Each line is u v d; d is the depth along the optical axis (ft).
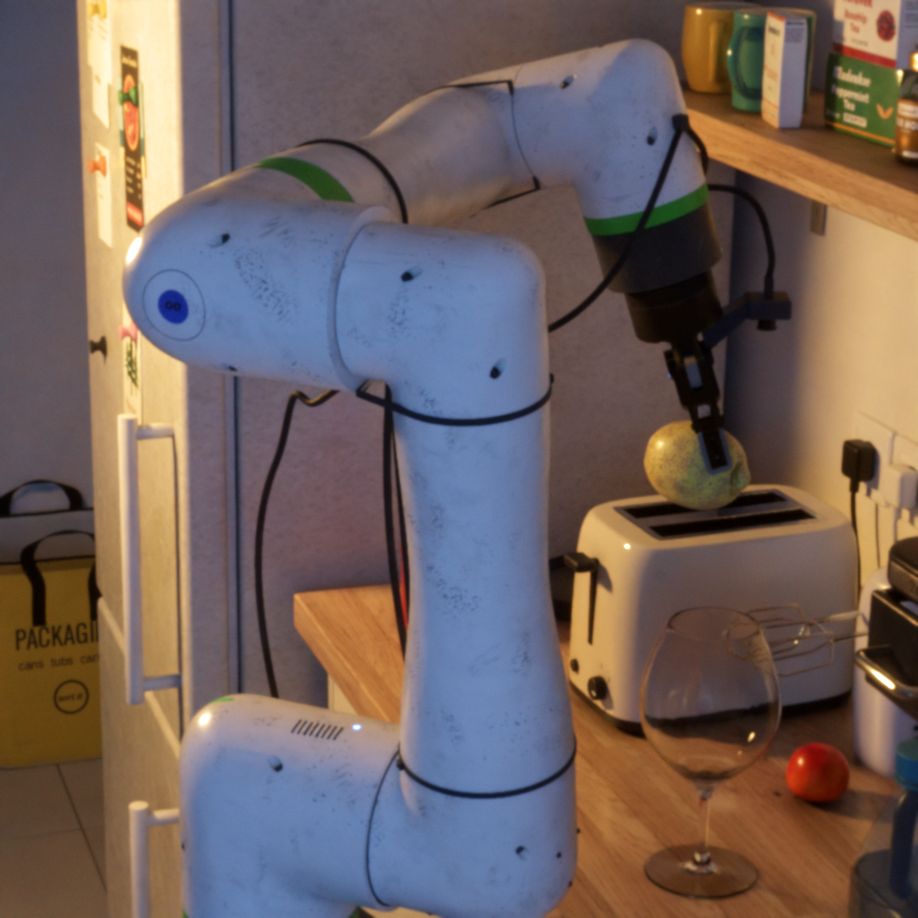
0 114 13.475
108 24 8.828
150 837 9.473
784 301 6.169
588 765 6.974
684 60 7.941
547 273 8.433
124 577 8.388
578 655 7.383
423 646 5.080
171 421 8.312
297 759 5.422
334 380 4.868
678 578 7.030
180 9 7.720
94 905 12.124
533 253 4.766
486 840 5.180
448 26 8.035
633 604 7.055
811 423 8.370
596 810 6.682
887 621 5.758
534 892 5.270
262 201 4.935
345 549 8.496
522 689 5.065
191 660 8.433
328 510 8.428
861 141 7.021
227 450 8.274
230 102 7.926
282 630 8.510
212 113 7.856
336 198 5.207
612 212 6.010
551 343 8.521
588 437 8.685
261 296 4.814
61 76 13.525
